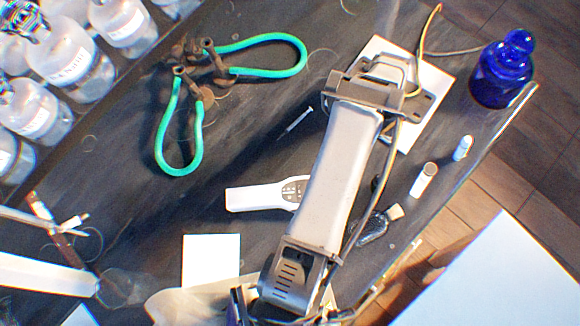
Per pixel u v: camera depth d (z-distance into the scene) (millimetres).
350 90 481
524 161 1620
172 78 1002
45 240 930
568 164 1589
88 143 986
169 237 890
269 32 1001
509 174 1615
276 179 894
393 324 806
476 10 1843
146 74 1017
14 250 934
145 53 579
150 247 889
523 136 1649
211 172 918
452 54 915
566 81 1688
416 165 860
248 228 872
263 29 1006
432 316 800
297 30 991
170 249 882
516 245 814
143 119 981
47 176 977
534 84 873
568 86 1680
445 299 806
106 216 924
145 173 940
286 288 434
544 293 778
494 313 783
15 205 574
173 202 911
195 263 858
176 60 946
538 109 1672
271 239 859
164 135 961
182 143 948
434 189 841
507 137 1658
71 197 951
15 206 576
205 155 932
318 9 1001
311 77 950
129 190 934
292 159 901
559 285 777
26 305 890
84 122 577
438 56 923
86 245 911
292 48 979
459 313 794
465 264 819
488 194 1606
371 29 965
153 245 890
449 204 1618
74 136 581
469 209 1601
